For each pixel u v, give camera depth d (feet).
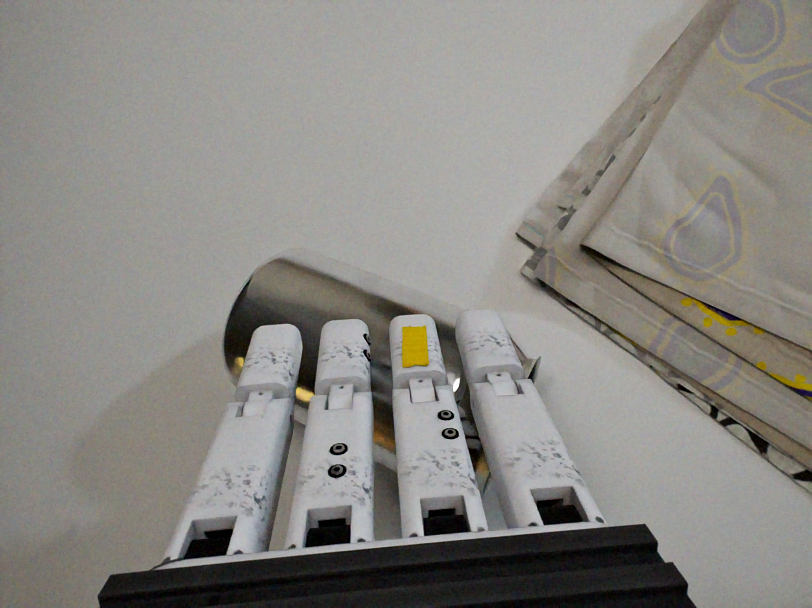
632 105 0.768
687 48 0.746
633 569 0.222
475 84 0.854
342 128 0.911
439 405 0.404
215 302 0.924
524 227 0.775
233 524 0.316
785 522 0.639
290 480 0.828
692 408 0.687
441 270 0.816
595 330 0.737
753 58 0.693
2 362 1.039
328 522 0.348
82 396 0.971
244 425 0.392
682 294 0.681
